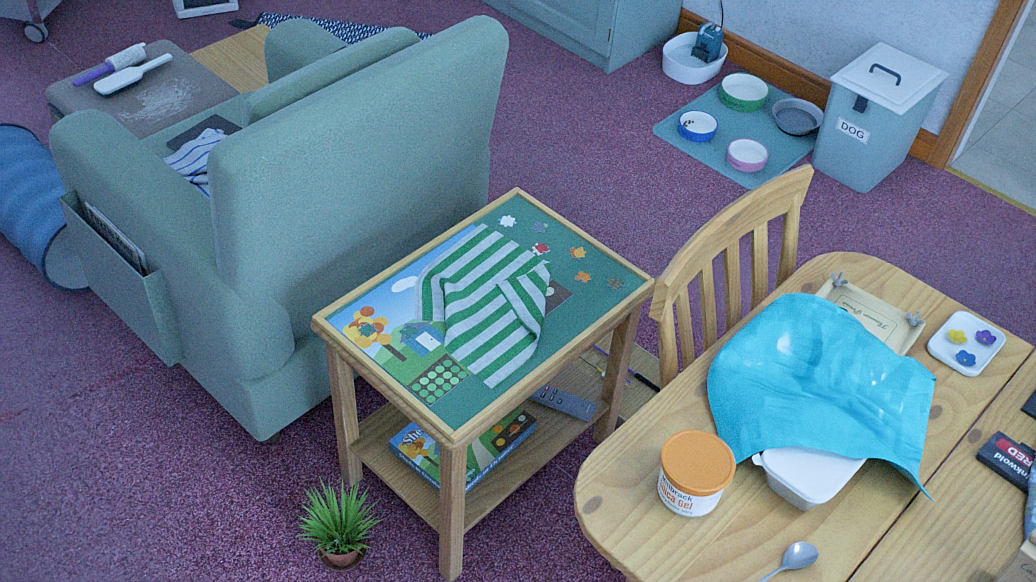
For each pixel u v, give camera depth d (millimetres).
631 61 3651
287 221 1910
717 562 1429
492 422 1824
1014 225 3120
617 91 3515
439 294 2012
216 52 3090
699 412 1615
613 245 2964
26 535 2216
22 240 2620
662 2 3588
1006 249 3040
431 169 2188
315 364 2283
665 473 1435
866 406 1573
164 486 2320
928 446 1590
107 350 2592
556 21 3605
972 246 3042
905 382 1560
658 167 3231
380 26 3711
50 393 2486
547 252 2119
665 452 1456
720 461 1450
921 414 1556
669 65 3558
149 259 2170
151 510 2275
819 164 3247
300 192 1877
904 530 1480
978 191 3228
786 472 1459
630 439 1571
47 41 3551
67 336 2617
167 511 2275
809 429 1495
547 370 1899
